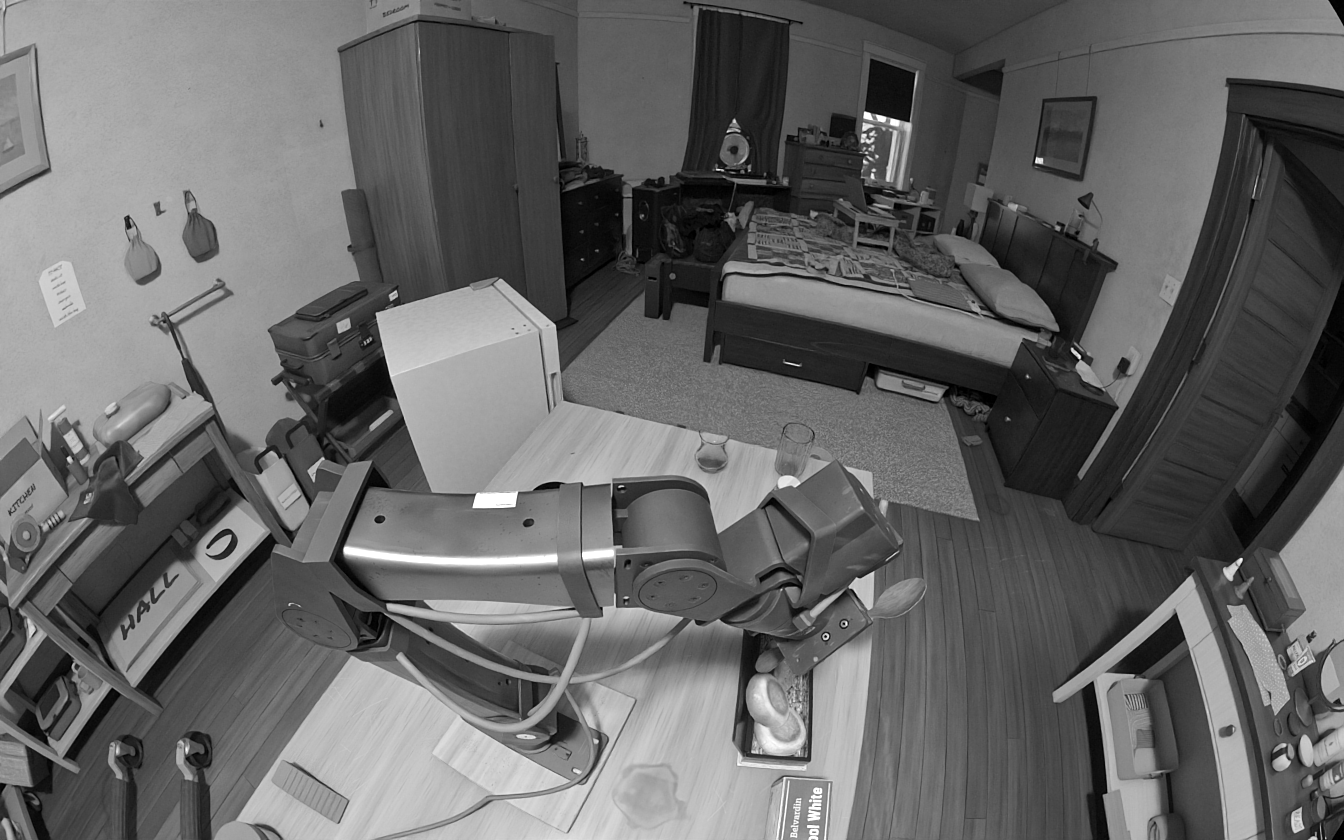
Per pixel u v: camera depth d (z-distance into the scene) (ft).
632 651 2.010
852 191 9.410
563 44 10.160
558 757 1.522
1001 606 4.453
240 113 3.785
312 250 5.872
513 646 1.955
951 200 16.721
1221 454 3.446
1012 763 2.898
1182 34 1.819
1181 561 4.339
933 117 14.195
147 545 3.805
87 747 1.828
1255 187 1.696
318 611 0.751
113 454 2.669
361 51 4.643
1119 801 1.784
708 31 10.953
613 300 11.495
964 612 4.469
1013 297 6.492
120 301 3.063
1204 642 1.581
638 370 8.687
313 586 0.693
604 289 12.127
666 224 9.204
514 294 4.510
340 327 5.174
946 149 15.201
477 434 4.010
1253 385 2.706
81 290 2.487
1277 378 2.394
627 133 12.892
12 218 1.302
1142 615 3.817
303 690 3.530
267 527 4.525
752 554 0.882
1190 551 4.441
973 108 13.855
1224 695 1.154
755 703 1.511
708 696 1.825
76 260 2.317
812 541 0.763
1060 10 4.765
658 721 1.732
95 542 2.239
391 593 0.752
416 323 4.001
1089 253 5.208
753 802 1.424
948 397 8.268
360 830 1.174
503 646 1.994
